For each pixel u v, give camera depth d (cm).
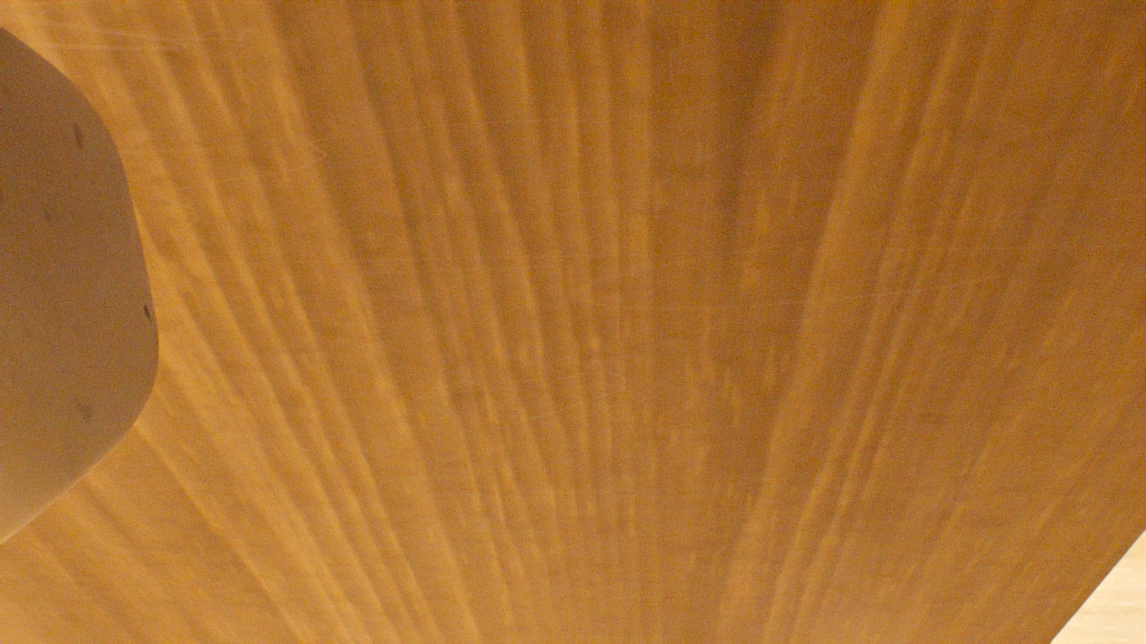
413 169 16.9
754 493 25.1
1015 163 16.6
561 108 15.9
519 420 22.7
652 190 17.2
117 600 30.8
